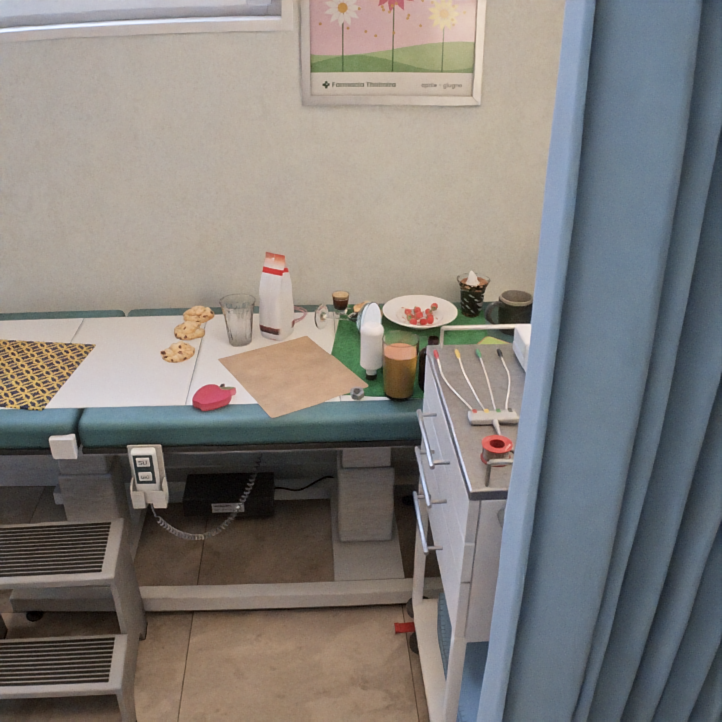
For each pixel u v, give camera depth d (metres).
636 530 1.007
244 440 1.783
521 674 1.118
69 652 1.770
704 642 1.092
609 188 0.769
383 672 1.982
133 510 2.407
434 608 1.985
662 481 0.945
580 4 0.725
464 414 1.414
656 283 0.774
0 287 2.295
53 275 2.290
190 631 2.095
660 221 0.743
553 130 0.821
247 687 1.932
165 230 2.250
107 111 2.073
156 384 1.893
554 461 0.941
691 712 1.222
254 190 2.212
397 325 2.183
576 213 0.815
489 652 1.183
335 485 2.537
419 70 2.076
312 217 2.262
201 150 2.145
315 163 2.186
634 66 0.702
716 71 0.684
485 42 2.053
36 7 2.019
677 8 0.653
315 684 1.945
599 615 1.027
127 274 2.307
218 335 2.129
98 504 2.167
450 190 2.250
